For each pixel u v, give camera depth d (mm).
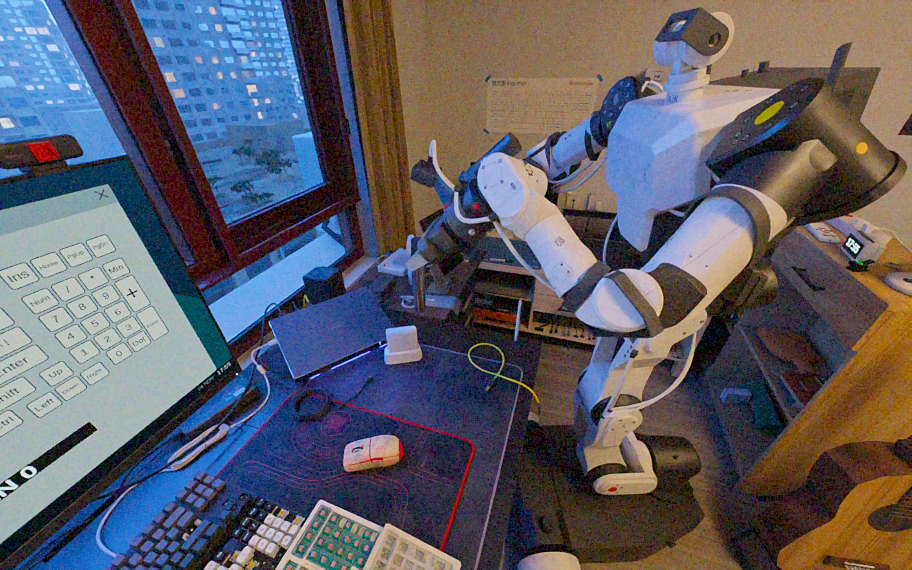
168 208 910
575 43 1709
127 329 503
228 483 675
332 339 988
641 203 609
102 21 721
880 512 889
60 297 429
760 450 1429
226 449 768
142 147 825
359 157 1534
